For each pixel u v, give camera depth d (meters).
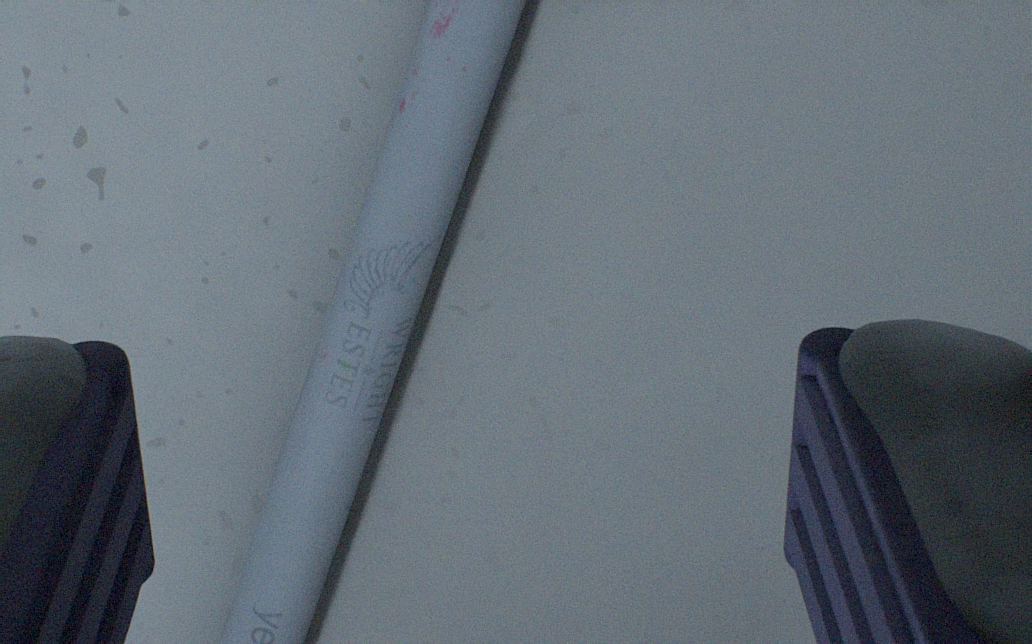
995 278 0.184
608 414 0.188
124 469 0.102
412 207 0.170
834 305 0.185
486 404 0.188
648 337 0.185
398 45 0.174
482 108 0.168
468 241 0.181
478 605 0.196
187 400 0.186
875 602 0.084
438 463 0.190
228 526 0.192
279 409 0.187
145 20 0.172
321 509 0.181
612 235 0.181
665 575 0.195
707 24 0.174
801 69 0.176
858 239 0.182
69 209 0.179
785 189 0.180
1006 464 0.089
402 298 0.173
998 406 0.093
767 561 0.195
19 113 0.175
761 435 0.190
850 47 0.175
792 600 0.197
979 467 0.088
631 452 0.190
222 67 0.174
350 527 0.192
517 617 0.197
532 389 0.187
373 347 0.175
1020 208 0.182
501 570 0.195
